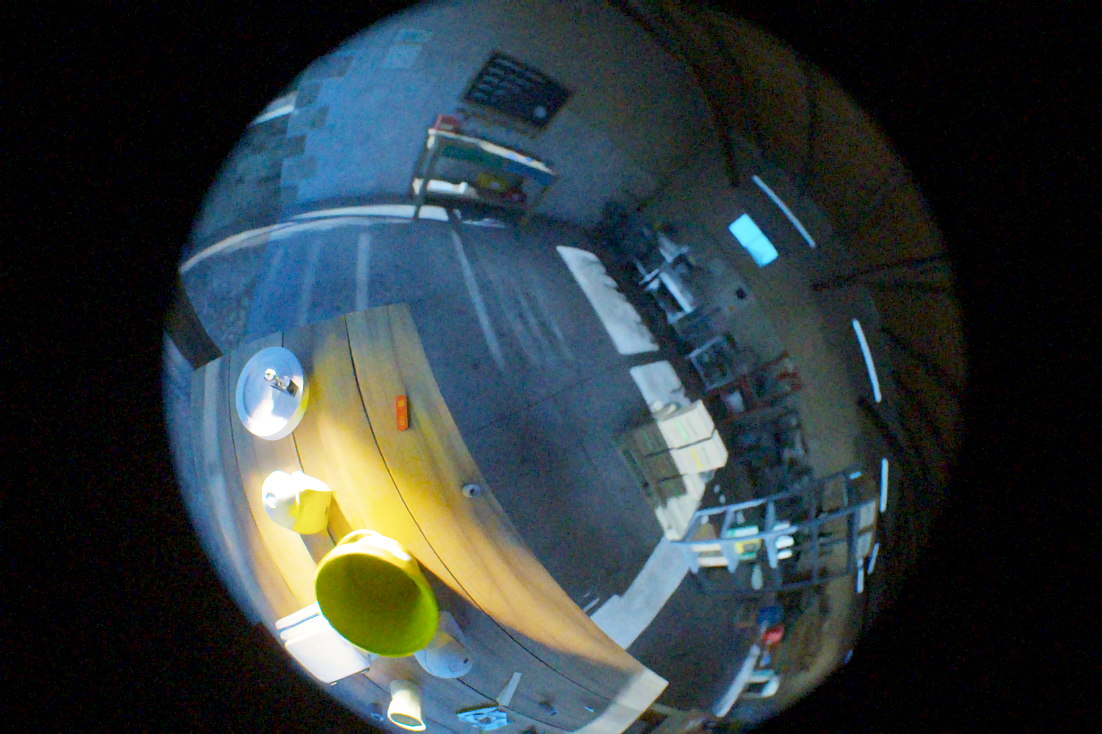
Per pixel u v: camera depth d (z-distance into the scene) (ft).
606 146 7.640
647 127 6.898
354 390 1.289
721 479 9.240
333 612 0.304
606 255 12.761
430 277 5.139
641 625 3.744
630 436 6.071
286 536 0.524
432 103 3.088
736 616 5.390
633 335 9.760
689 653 3.594
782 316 9.832
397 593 0.824
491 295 6.092
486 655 0.827
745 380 10.588
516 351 5.743
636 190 11.527
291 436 0.848
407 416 1.474
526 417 5.075
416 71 1.697
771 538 3.641
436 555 1.137
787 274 8.910
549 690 0.751
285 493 0.491
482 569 1.247
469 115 4.111
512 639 1.006
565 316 7.558
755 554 4.290
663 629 3.898
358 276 3.895
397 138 3.589
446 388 4.293
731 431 12.638
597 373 7.170
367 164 3.724
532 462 4.654
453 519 1.334
